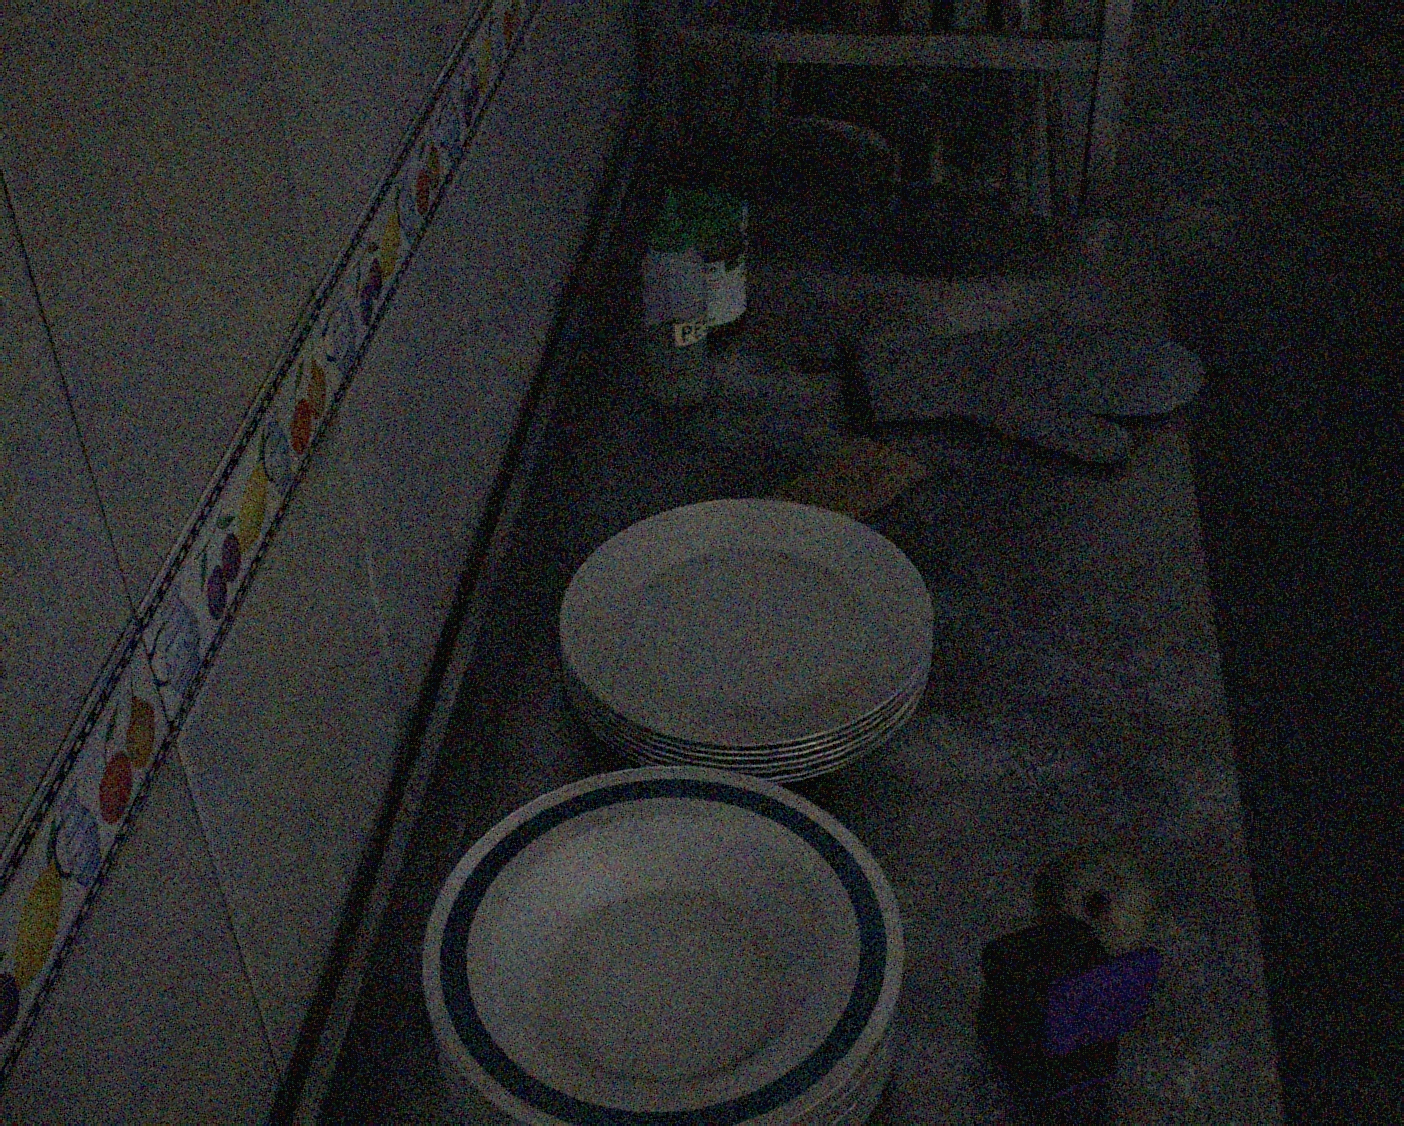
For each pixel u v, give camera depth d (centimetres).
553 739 126.9
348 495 100.0
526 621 136.6
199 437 78.5
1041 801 120.9
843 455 151.6
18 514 62.8
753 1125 90.0
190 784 79.9
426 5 109.8
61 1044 68.1
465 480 126.0
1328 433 302.9
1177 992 108.3
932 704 128.6
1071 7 449.0
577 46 156.9
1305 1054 206.7
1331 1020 210.3
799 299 172.7
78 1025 69.5
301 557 92.8
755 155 225.4
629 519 146.5
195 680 79.6
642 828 106.6
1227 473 294.8
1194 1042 105.5
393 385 107.4
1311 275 343.7
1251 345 324.9
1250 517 285.6
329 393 95.8
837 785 122.7
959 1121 101.8
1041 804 120.7
